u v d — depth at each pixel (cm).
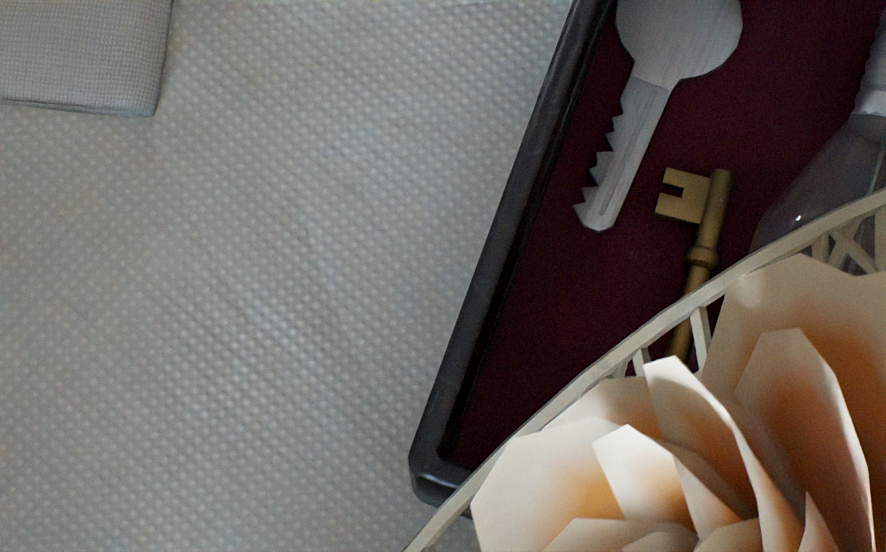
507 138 35.6
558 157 35.0
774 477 23.5
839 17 35.6
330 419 34.3
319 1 36.3
